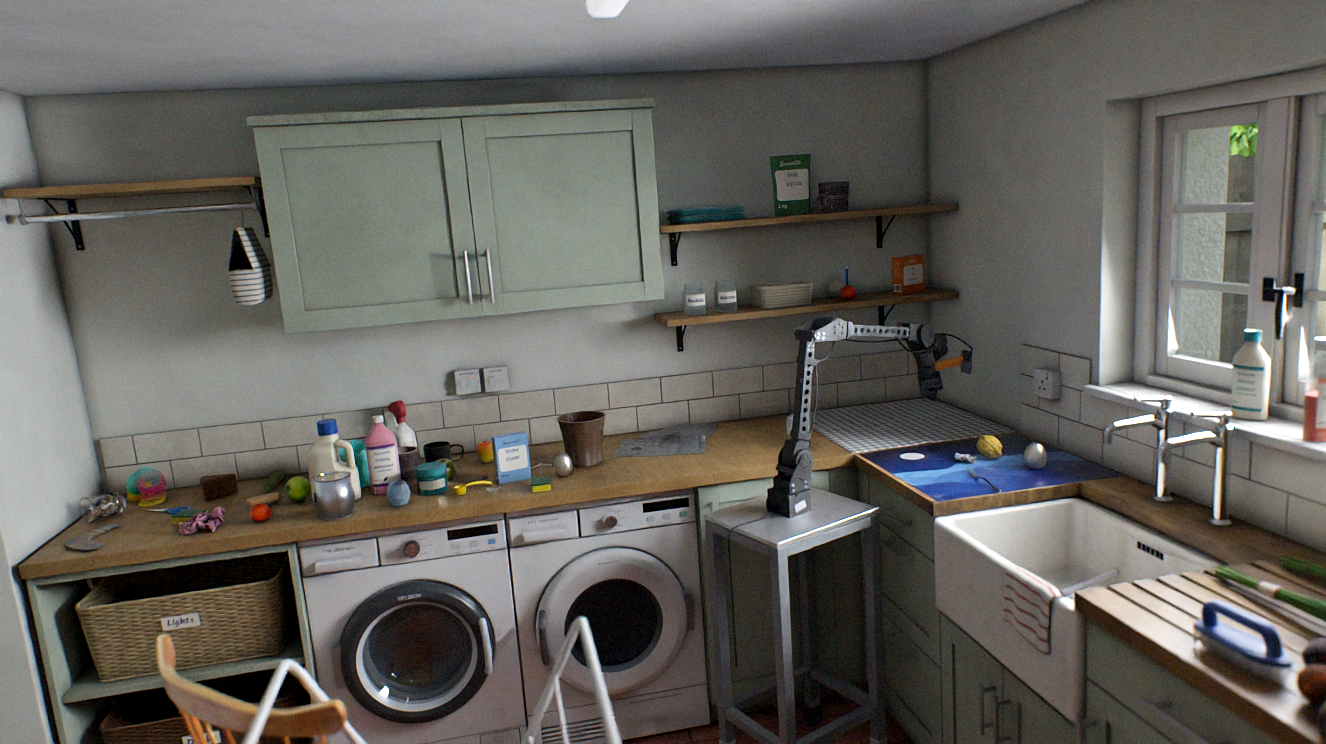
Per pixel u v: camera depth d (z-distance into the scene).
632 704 2.914
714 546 2.630
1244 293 2.233
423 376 3.158
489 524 2.707
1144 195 2.484
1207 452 2.209
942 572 2.356
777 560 2.385
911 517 2.558
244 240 2.660
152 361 2.969
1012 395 3.019
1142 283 2.526
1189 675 1.534
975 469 2.626
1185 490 2.293
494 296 2.857
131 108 2.834
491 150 2.788
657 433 3.262
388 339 3.112
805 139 3.299
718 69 3.188
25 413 2.573
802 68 3.253
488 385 3.180
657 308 3.291
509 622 2.779
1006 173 2.918
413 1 1.897
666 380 3.334
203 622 2.603
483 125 2.764
